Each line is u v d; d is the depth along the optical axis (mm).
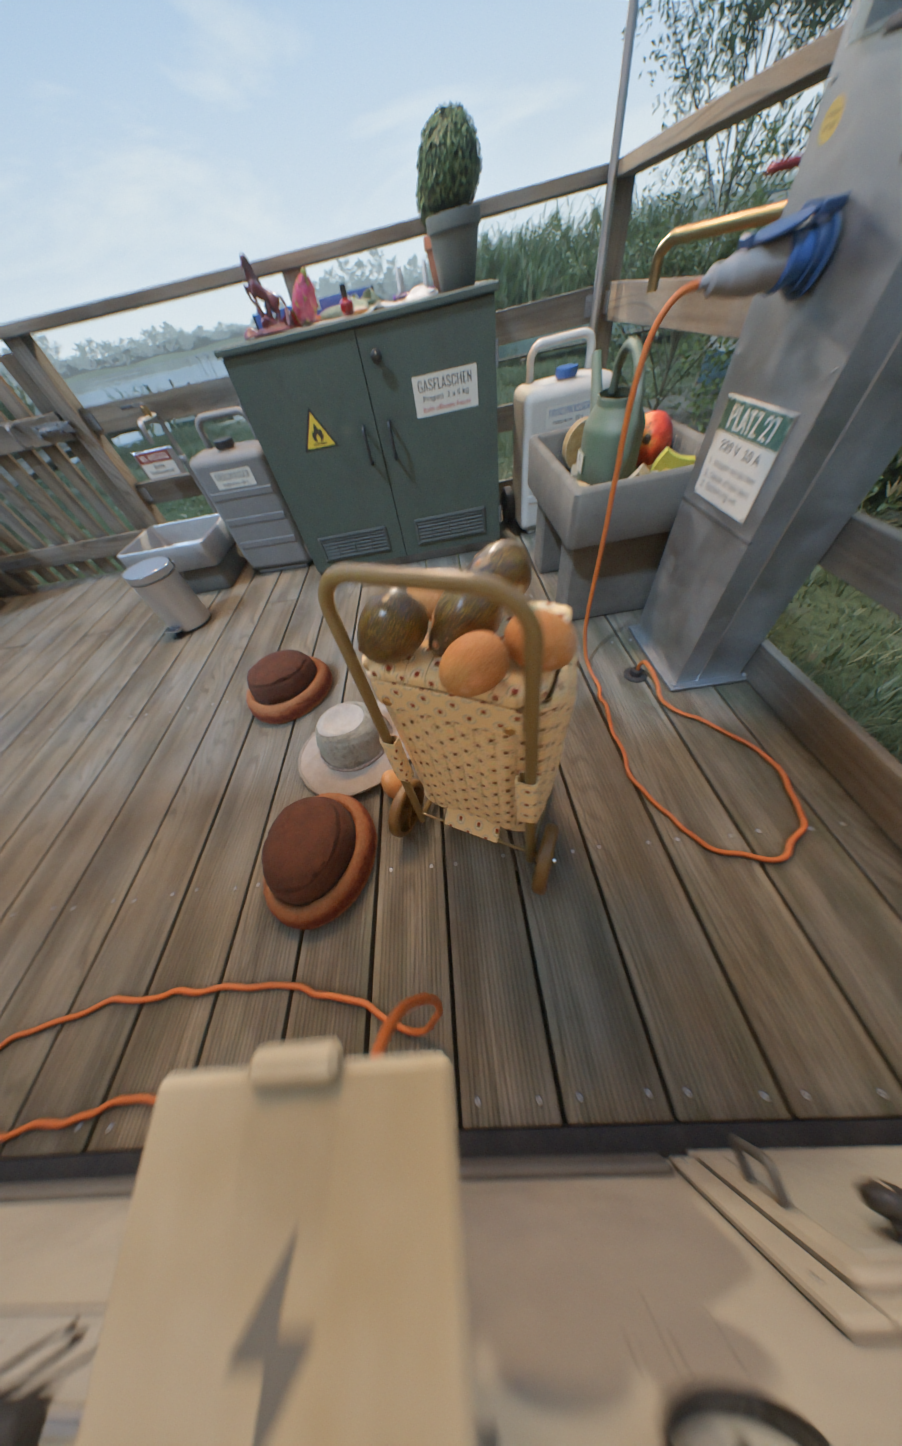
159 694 1271
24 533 1843
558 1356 217
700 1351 214
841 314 467
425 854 757
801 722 772
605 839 719
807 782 729
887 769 628
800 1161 396
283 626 1431
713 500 713
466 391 1163
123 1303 134
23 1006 701
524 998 584
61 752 1153
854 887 610
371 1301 125
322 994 623
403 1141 142
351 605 1453
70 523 1816
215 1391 121
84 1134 571
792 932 585
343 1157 143
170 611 1429
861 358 467
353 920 699
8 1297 307
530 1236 328
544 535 1260
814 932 581
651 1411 184
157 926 754
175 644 1471
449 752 504
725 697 887
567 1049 540
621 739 857
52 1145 569
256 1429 116
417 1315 122
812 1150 425
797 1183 352
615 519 878
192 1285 133
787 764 758
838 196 443
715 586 741
